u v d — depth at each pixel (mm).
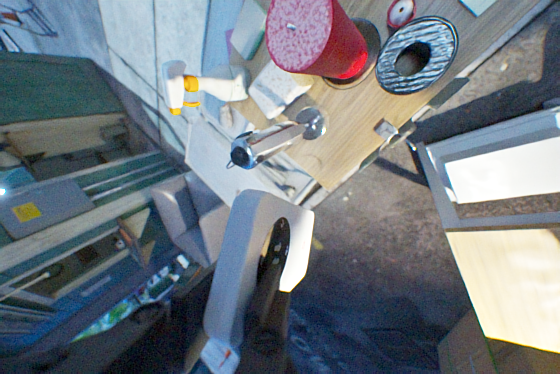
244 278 75
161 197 1471
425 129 874
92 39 2312
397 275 1329
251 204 81
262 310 60
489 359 918
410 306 1388
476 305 389
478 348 993
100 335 50
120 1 1693
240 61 460
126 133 3001
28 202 1487
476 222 348
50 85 2202
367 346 1935
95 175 1982
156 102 2126
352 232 1384
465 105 766
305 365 3258
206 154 1098
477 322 1048
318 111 369
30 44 3953
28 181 2660
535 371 705
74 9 2229
